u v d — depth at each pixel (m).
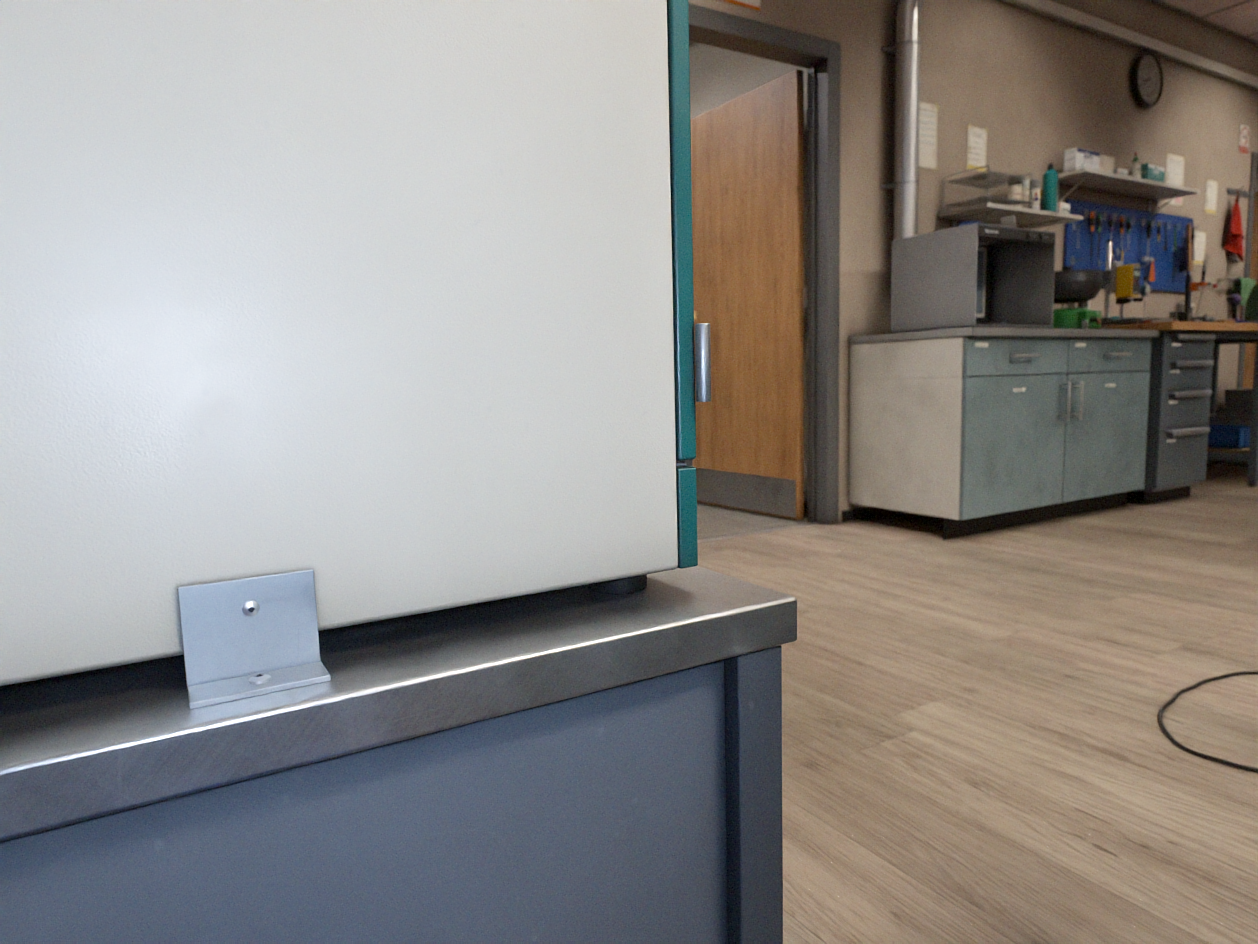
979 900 1.049
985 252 3.594
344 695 0.370
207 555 0.379
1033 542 3.211
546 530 0.470
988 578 2.674
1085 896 1.052
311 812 0.382
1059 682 1.771
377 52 0.399
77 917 0.336
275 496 0.392
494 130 0.433
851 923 1.012
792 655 1.988
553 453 0.468
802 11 3.371
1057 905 1.035
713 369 4.229
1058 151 4.362
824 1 3.427
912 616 2.280
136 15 0.347
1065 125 4.374
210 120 0.364
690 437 0.520
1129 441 3.826
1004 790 1.322
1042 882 1.083
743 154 3.893
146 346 0.359
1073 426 3.575
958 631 2.137
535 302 0.454
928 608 2.353
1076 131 4.430
